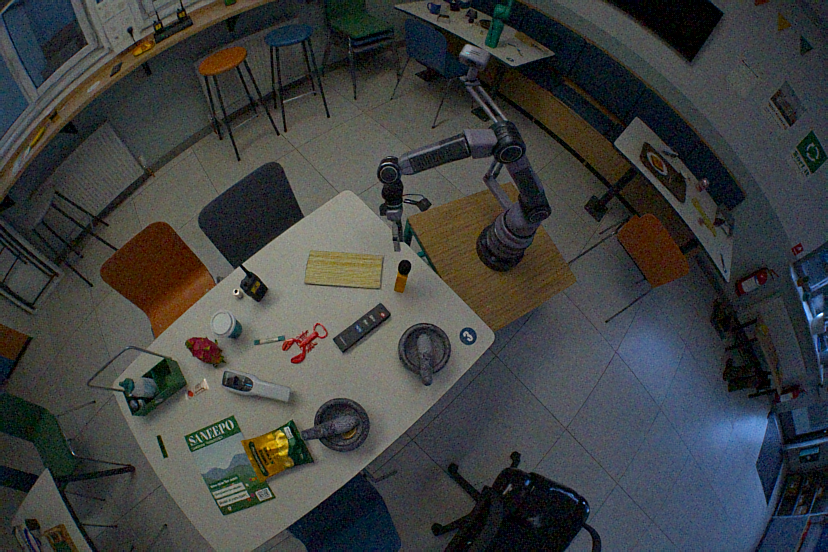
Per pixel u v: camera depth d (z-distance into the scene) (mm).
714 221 1375
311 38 2055
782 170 997
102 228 1649
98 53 847
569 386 1642
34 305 1225
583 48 1910
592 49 1837
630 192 2132
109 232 1647
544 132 2495
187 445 696
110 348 1356
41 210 867
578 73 2090
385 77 2537
